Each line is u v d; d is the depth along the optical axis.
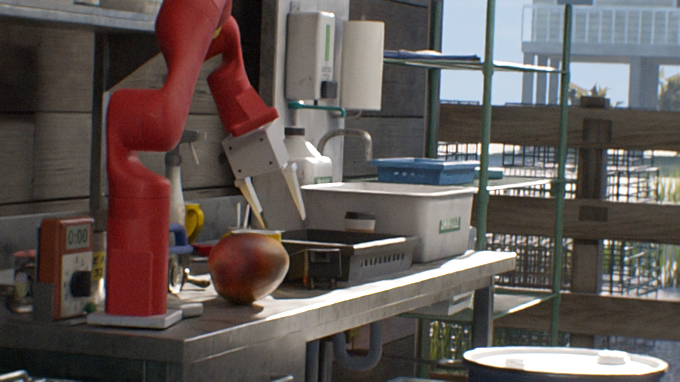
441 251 3.973
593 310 6.218
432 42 5.812
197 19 2.733
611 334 6.199
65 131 3.789
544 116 6.255
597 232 6.204
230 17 3.167
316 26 4.480
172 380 2.591
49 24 3.289
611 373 3.414
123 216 2.631
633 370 3.548
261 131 3.187
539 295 5.630
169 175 3.765
